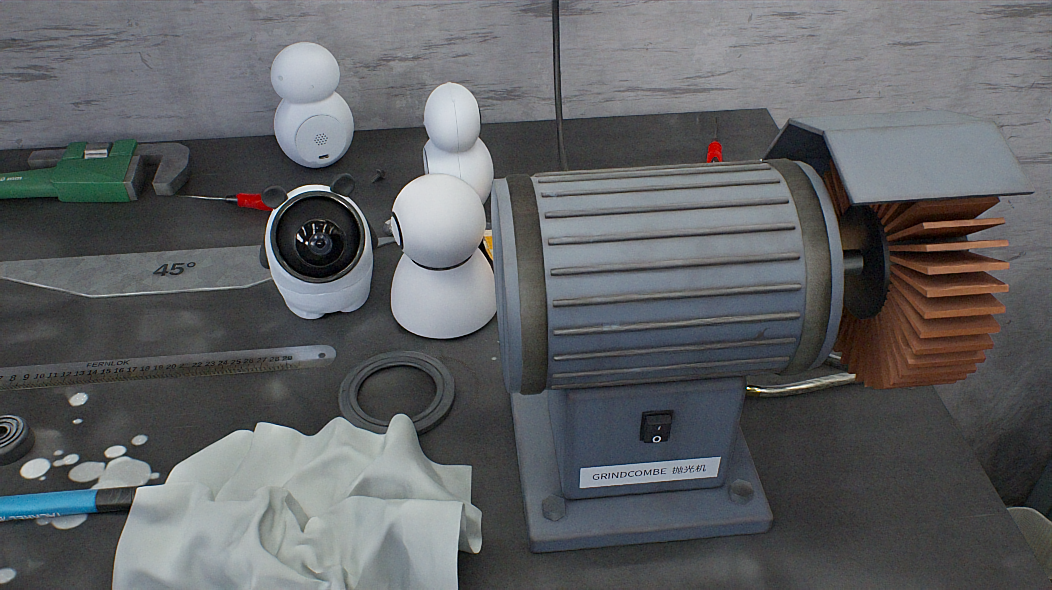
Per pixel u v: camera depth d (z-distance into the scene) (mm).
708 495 610
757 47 1008
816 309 491
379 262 827
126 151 916
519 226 482
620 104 1037
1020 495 1625
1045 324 1344
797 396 702
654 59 1005
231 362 730
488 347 743
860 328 567
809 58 1023
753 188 504
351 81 986
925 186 476
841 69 1036
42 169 906
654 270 482
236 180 927
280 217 708
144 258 828
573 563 592
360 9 936
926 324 494
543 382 506
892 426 679
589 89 1021
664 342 494
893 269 515
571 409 547
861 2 986
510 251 479
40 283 802
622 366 504
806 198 497
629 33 982
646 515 598
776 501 628
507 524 615
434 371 713
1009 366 1397
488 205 893
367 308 780
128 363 730
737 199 498
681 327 489
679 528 594
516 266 477
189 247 844
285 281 735
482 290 742
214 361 731
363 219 740
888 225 517
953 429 676
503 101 1020
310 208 705
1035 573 585
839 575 585
